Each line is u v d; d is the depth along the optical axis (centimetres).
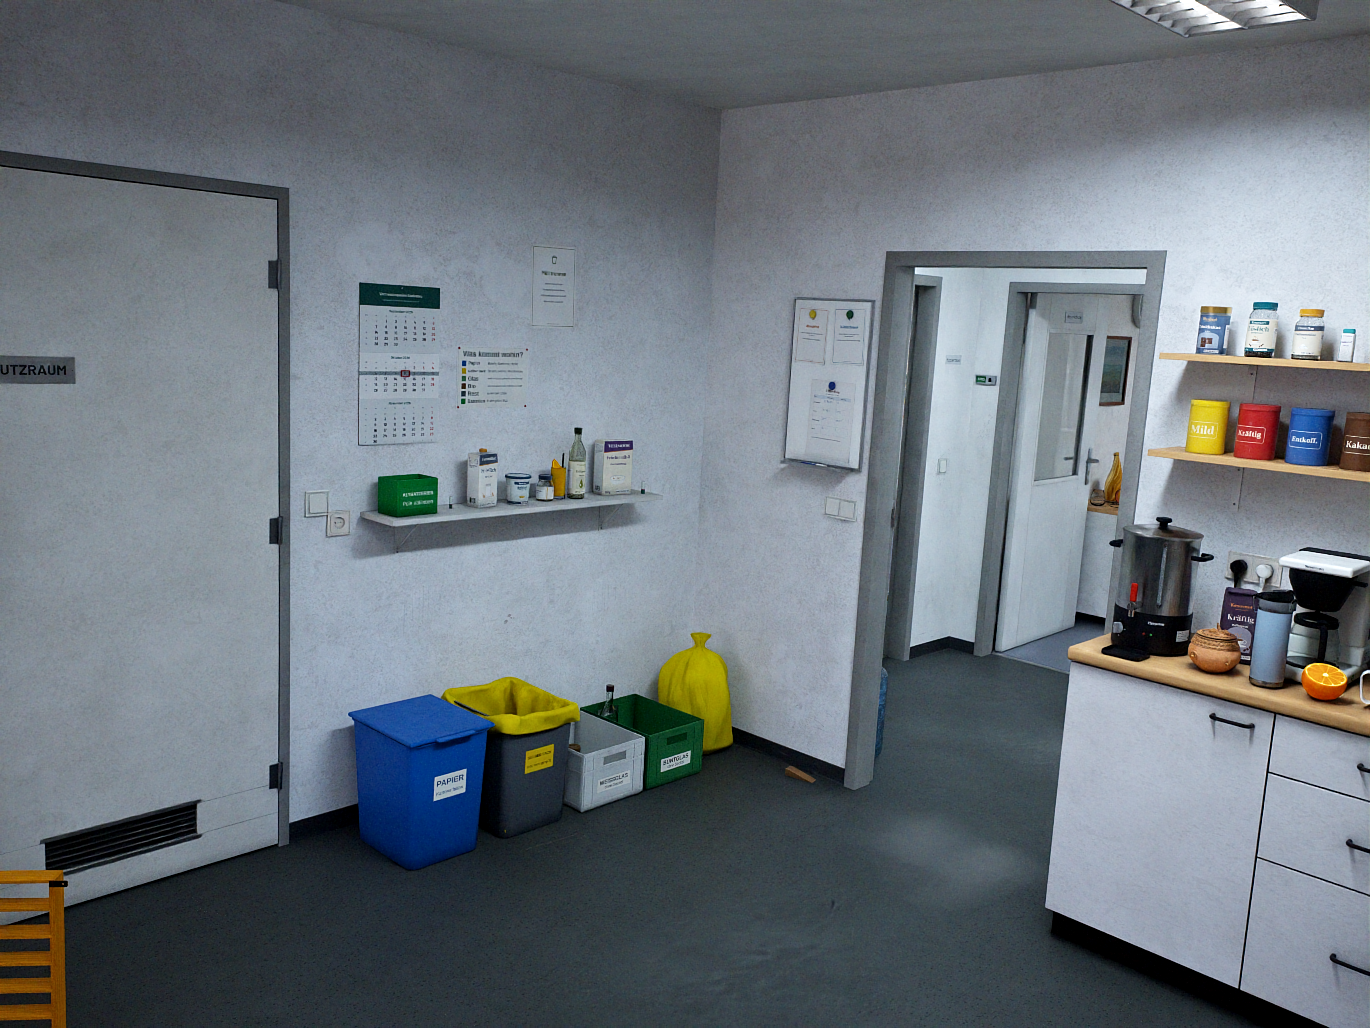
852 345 441.6
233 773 370.8
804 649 471.2
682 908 359.5
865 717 456.0
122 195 322.4
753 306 476.0
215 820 369.0
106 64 316.1
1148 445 368.0
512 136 409.9
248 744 372.8
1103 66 369.1
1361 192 322.7
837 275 445.7
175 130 330.7
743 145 473.1
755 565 486.1
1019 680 615.3
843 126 438.7
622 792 435.9
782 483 472.5
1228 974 316.0
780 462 462.2
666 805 433.9
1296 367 337.0
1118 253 368.8
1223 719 308.5
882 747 506.0
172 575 347.5
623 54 387.6
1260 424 329.5
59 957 280.1
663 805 433.7
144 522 339.5
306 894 356.4
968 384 644.9
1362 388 325.9
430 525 410.0
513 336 422.9
